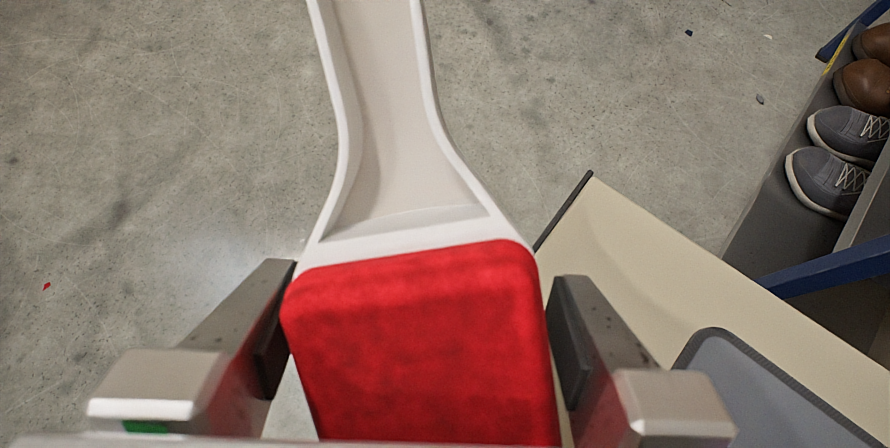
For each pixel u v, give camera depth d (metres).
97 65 1.220
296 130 1.179
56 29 1.253
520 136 1.198
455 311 0.083
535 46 1.294
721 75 1.285
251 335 0.081
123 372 0.065
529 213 1.129
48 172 1.117
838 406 0.178
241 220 1.095
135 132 1.160
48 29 1.252
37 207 1.087
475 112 1.217
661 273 0.193
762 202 1.006
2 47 1.228
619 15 1.342
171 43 1.252
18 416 0.941
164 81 1.212
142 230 1.078
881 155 0.662
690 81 1.275
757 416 0.172
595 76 1.268
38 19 1.261
